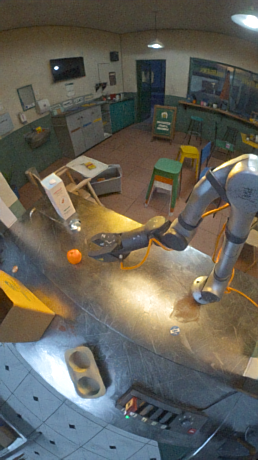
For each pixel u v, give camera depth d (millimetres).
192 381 305
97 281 531
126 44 2309
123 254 475
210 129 3234
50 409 582
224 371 285
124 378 338
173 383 311
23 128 2014
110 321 442
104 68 2590
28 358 357
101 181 1898
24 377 771
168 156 2854
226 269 305
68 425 479
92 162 1415
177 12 794
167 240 369
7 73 1156
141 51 2372
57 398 686
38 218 735
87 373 322
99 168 1336
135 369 358
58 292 535
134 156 2882
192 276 520
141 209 2004
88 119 2653
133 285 517
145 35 1929
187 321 423
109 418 228
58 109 2302
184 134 3671
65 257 595
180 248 355
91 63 2240
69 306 502
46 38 1139
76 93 2494
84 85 2514
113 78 3010
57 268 565
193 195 257
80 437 385
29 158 2428
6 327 261
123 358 385
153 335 406
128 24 1470
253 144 1844
